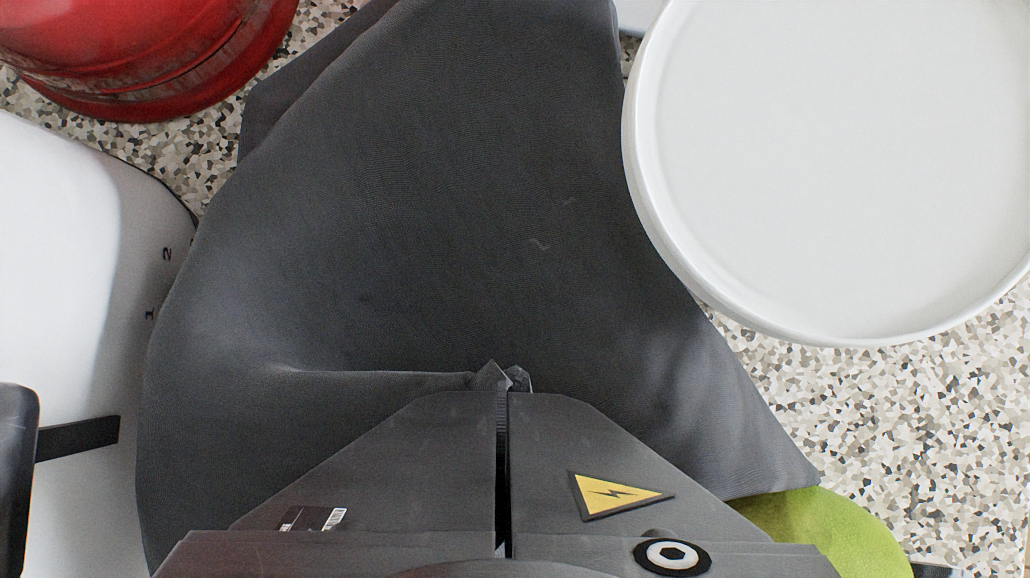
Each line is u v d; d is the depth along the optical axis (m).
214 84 0.294
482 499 0.123
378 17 0.265
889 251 0.200
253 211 0.219
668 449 0.203
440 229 0.218
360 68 0.229
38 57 0.243
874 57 0.202
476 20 0.236
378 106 0.224
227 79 0.295
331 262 0.221
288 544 0.095
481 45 0.233
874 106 0.202
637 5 0.287
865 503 0.296
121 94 0.280
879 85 0.202
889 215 0.200
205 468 0.204
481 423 0.153
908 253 0.200
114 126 0.303
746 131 0.201
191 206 0.301
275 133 0.226
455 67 0.229
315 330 0.225
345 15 0.305
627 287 0.213
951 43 0.202
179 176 0.302
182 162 0.302
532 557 0.094
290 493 0.124
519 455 0.139
